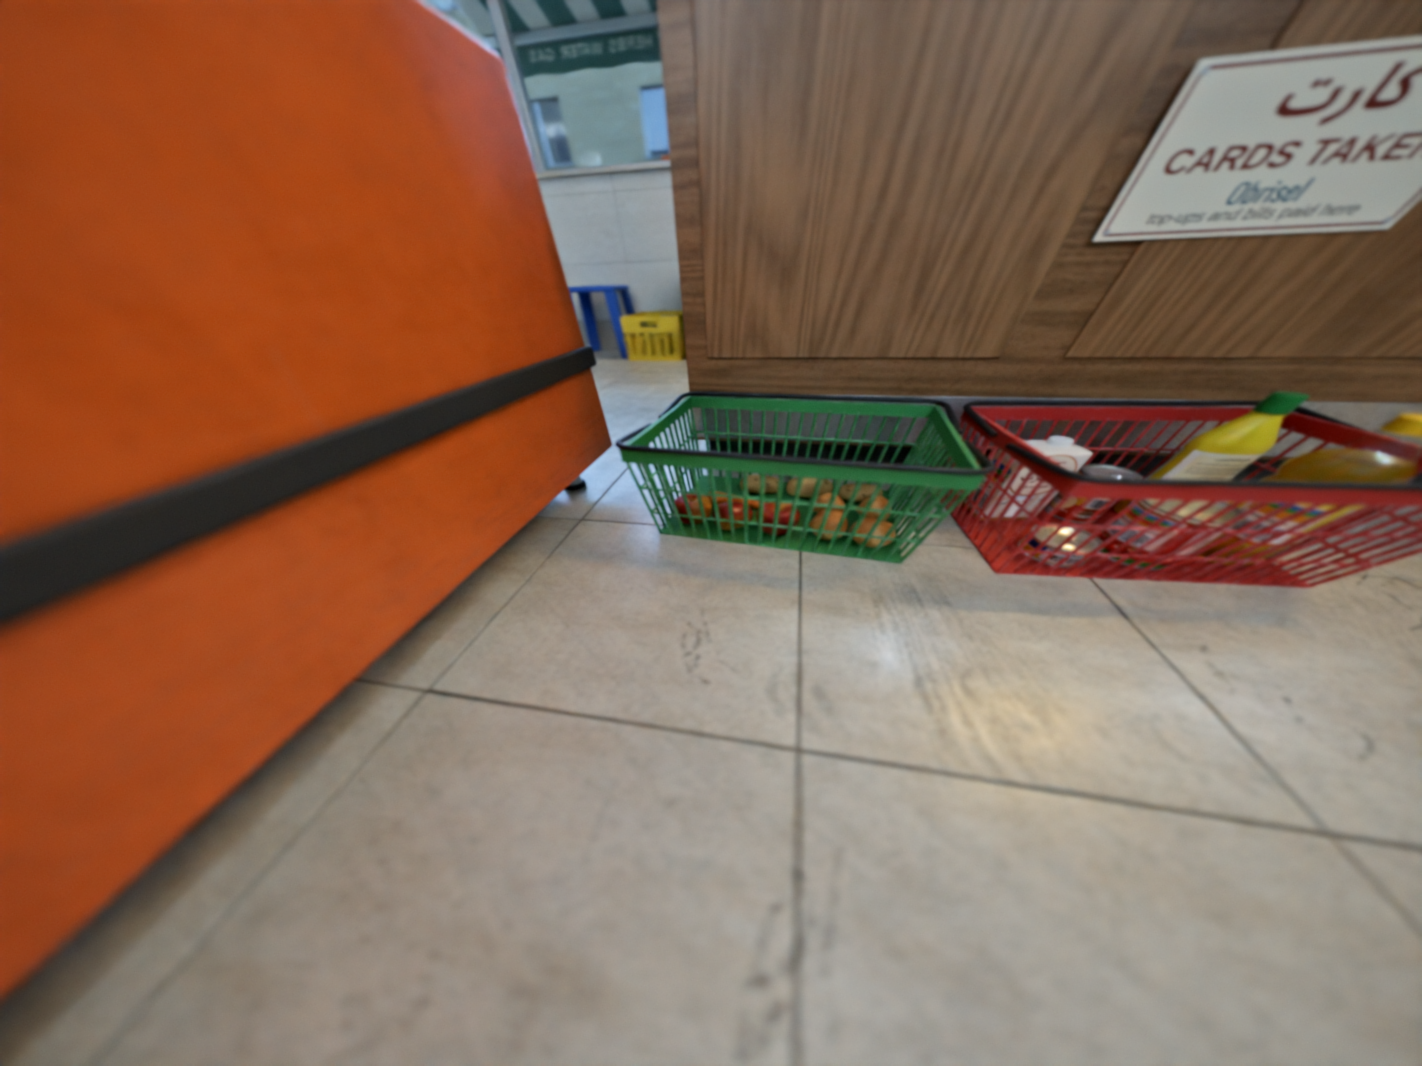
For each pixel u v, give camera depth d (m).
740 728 0.378
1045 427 0.691
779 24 0.403
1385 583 0.518
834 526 0.592
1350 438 0.498
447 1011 0.236
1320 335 0.529
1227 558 0.481
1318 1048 0.216
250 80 0.230
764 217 0.526
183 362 0.218
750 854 0.295
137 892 0.287
